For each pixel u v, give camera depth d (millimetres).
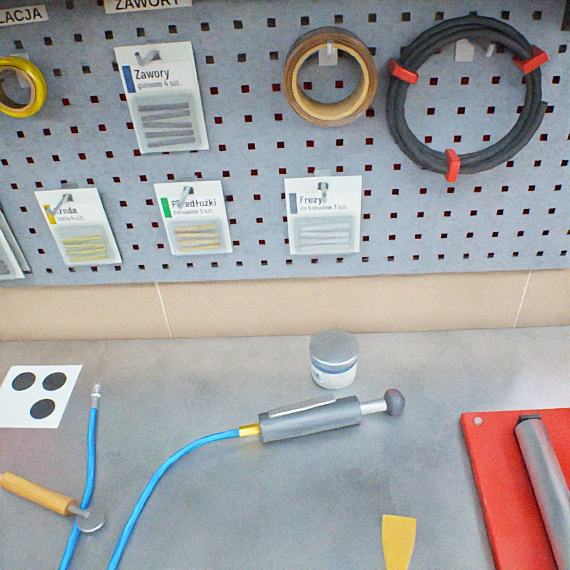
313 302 883
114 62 623
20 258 805
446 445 742
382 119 664
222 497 702
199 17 589
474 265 809
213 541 655
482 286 855
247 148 693
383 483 704
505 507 643
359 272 822
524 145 629
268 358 893
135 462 750
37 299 892
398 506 677
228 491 708
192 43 608
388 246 789
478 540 633
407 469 718
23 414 824
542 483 623
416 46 576
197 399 834
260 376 863
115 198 745
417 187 725
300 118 666
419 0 572
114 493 713
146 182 728
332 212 734
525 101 611
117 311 905
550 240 776
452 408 791
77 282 846
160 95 636
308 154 697
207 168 713
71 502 680
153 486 712
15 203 752
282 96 648
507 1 568
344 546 641
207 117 667
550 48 599
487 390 812
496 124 663
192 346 924
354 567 620
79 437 788
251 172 732
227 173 734
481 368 847
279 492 703
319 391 832
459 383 826
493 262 804
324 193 649
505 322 905
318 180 700
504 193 727
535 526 620
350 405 758
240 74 631
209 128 676
